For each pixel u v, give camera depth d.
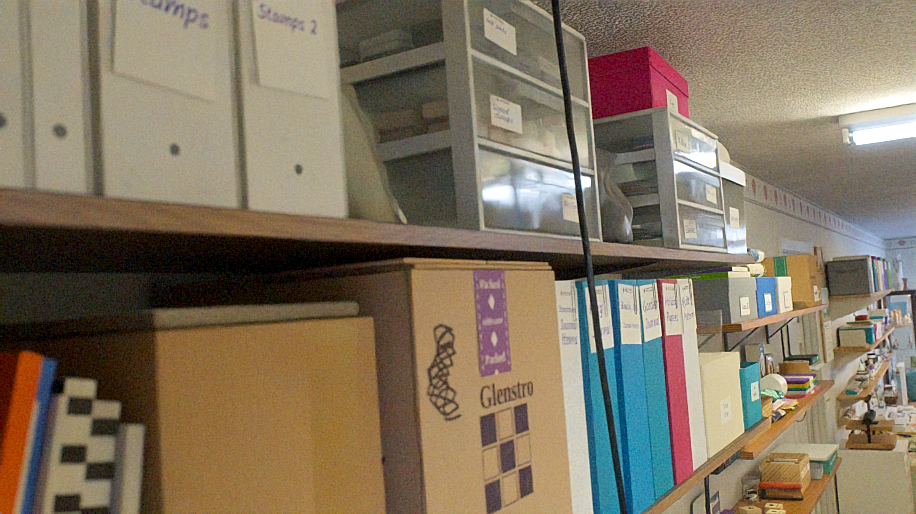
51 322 0.523
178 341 0.477
